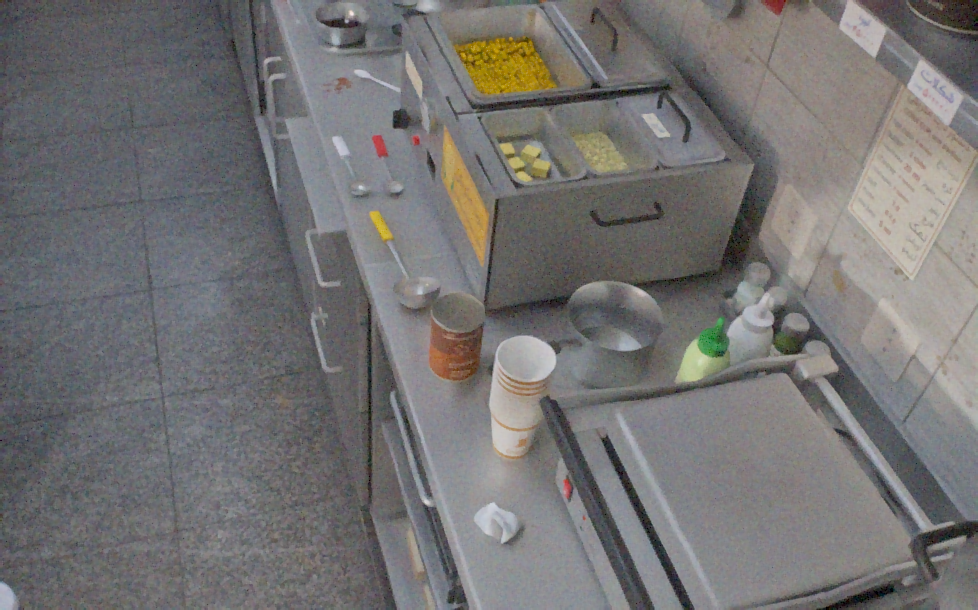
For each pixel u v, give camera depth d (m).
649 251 1.438
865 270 1.290
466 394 1.323
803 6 1.324
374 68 1.903
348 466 2.304
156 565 2.075
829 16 0.963
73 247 2.754
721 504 1.024
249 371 2.486
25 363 2.436
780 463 1.071
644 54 1.539
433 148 1.531
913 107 1.154
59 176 2.974
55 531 2.110
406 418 1.664
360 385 1.784
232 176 3.054
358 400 1.825
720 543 0.989
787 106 1.396
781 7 1.284
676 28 1.663
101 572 2.052
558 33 1.567
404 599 1.931
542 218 1.317
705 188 1.380
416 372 1.343
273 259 2.796
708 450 1.074
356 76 1.876
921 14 0.923
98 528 2.125
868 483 1.143
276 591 2.057
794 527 1.012
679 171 1.344
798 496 1.041
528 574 1.135
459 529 1.169
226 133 3.215
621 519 1.074
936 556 0.990
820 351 1.315
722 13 1.451
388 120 1.778
